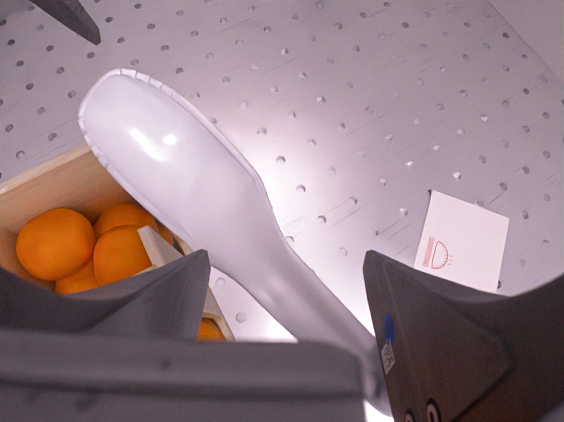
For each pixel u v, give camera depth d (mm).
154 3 604
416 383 93
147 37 584
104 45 575
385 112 571
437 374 81
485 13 648
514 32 638
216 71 573
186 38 587
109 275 279
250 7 617
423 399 89
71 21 145
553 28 575
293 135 550
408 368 99
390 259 124
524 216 547
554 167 565
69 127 532
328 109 566
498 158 562
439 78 596
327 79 581
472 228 525
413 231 520
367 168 543
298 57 589
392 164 547
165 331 100
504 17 643
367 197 530
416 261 507
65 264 277
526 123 584
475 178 550
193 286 125
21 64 568
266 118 555
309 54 592
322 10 620
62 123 533
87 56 569
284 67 582
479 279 505
